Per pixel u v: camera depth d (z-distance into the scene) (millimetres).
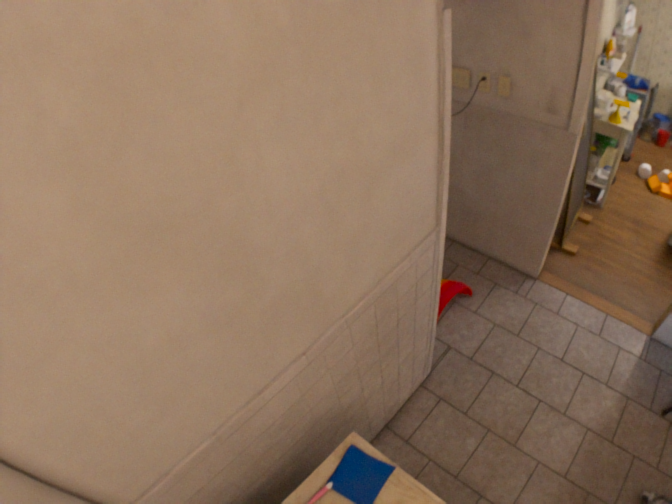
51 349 428
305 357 927
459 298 2322
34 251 368
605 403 1625
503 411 1736
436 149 988
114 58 347
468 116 1991
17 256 352
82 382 485
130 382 558
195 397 695
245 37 458
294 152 626
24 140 311
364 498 843
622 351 1813
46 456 466
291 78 548
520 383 1828
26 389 411
